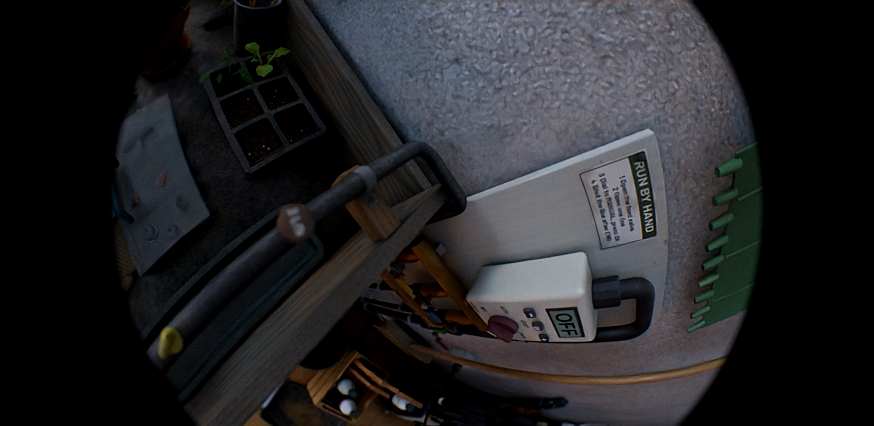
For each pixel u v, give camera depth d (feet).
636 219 0.515
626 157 0.454
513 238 0.843
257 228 0.652
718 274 0.297
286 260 0.751
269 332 0.409
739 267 0.216
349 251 0.702
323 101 0.887
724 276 0.276
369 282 0.480
